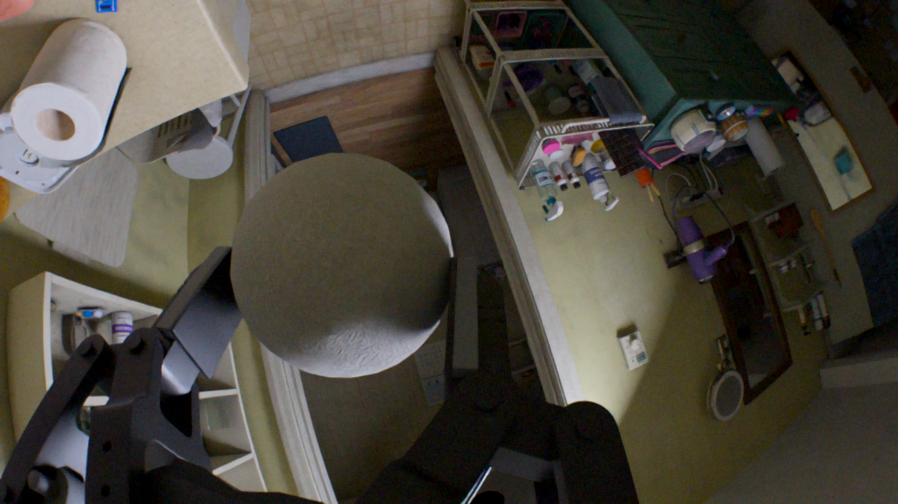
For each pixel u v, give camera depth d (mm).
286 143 1684
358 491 2010
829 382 949
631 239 1167
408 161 2260
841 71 875
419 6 1159
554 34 1259
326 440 2115
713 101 833
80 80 153
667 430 951
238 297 77
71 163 207
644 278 1122
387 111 1731
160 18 205
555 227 1161
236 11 375
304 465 860
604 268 1125
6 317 271
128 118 286
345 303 71
